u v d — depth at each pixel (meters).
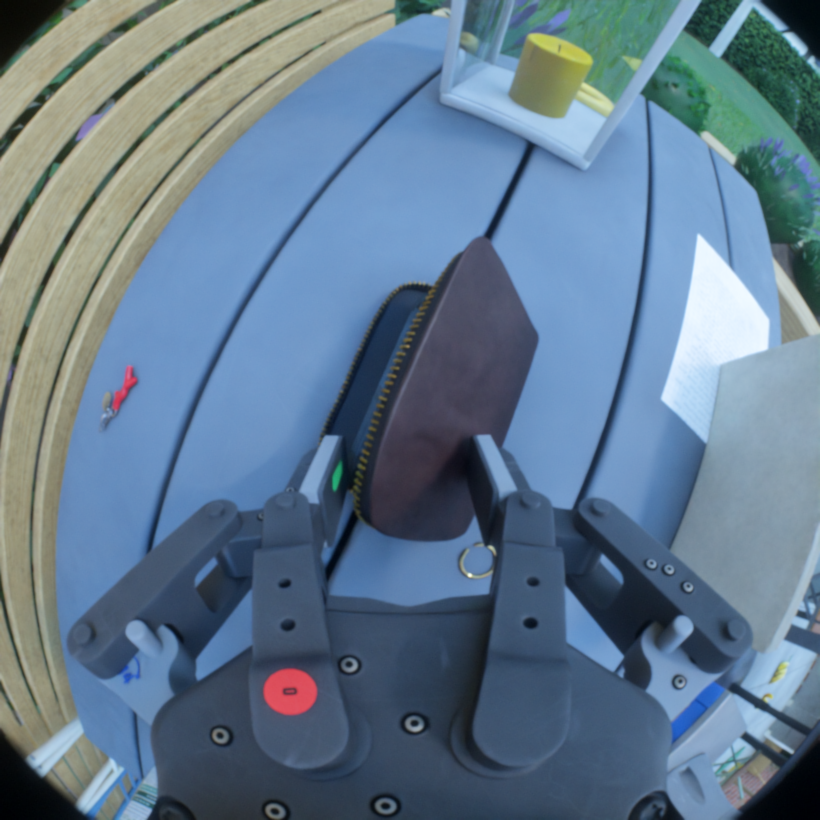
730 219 0.199
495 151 0.185
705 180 0.204
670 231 0.187
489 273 0.111
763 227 0.207
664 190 0.193
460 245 0.174
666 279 0.181
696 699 0.199
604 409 0.167
